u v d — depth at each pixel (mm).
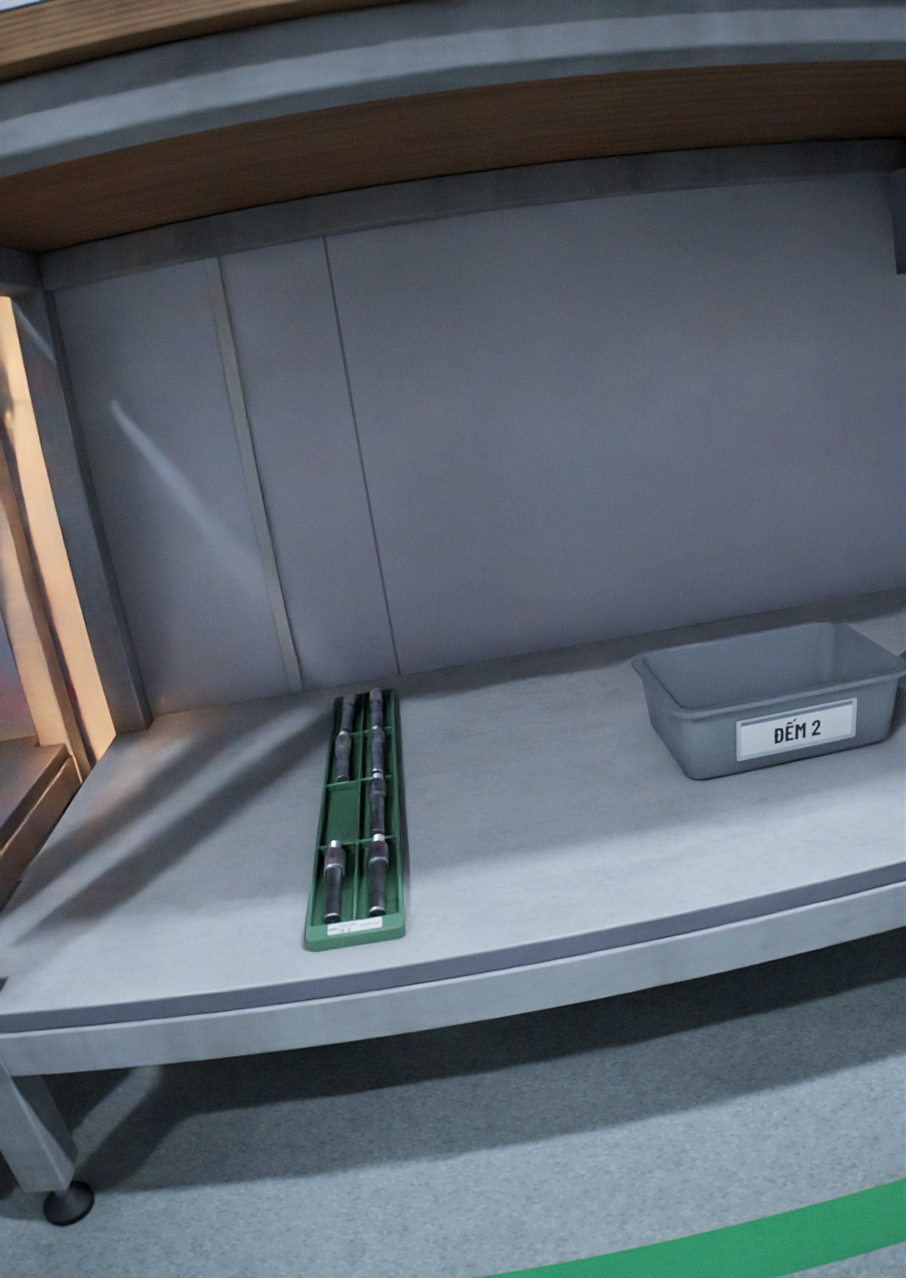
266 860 726
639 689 949
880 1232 531
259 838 763
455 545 1098
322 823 758
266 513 1067
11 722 1113
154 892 698
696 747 727
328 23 412
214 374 1015
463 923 608
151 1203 644
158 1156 692
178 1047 579
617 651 1067
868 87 688
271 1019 577
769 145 924
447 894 645
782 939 594
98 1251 600
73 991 582
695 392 1068
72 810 863
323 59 417
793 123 824
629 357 1050
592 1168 634
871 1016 729
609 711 908
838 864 598
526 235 1000
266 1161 679
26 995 581
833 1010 746
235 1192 650
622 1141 654
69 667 1099
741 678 856
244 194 831
